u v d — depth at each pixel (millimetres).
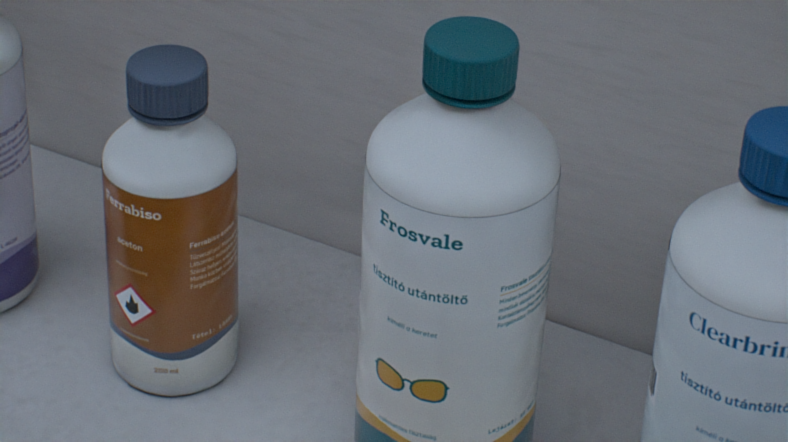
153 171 721
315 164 863
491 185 647
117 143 732
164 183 720
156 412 770
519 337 688
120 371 782
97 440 753
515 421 712
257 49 846
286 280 854
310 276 857
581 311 833
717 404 630
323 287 851
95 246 867
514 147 655
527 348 696
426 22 796
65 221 883
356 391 731
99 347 804
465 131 651
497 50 643
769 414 627
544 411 786
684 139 765
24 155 794
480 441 705
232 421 768
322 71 835
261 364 801
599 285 821
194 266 743
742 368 619
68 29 894
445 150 649
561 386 800
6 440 750
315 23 824
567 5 760
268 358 805
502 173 649
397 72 816
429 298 667
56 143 935
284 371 798
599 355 820
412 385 691
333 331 823
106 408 770
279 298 842
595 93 774
